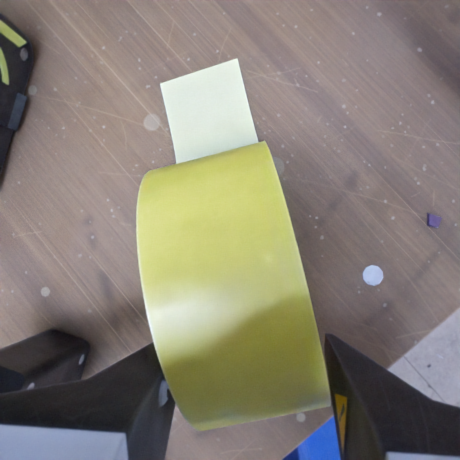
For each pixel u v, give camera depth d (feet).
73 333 0.636
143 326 0.624
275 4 0.632
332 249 0.599
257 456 0.593
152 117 0.643
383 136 0.601
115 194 0.642
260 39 0.631
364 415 0.270
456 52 0.596
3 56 0.593
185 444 0.605
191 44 0.644
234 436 0.598
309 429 0.587
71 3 0.672
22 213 0.658
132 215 0.637
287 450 0.588
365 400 0.285
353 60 0.613
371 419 0.260
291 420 0.590
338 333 0.591
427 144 0.593
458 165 0.586
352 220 0.598
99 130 0.652
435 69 0.598
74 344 0.597
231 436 0.599
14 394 0.284
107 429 0.251
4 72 0.603
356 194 0.600
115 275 0.634
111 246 0.638
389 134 0.600
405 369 3.041
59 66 0.667
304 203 0.608
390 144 0.599
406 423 0.256
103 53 0.660
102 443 0.231
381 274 0.588
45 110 0.665
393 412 0.269
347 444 0.316
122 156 0.645
